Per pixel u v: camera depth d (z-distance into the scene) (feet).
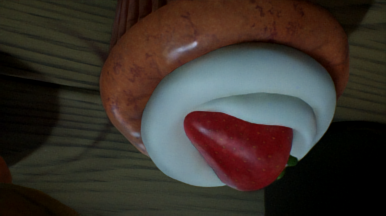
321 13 1.047
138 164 1.439
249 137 1.027
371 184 1.354
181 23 1.005
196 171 1.077
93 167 1.428
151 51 1.019
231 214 1.571
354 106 1.413
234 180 1.051
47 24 1.204
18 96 1.292
